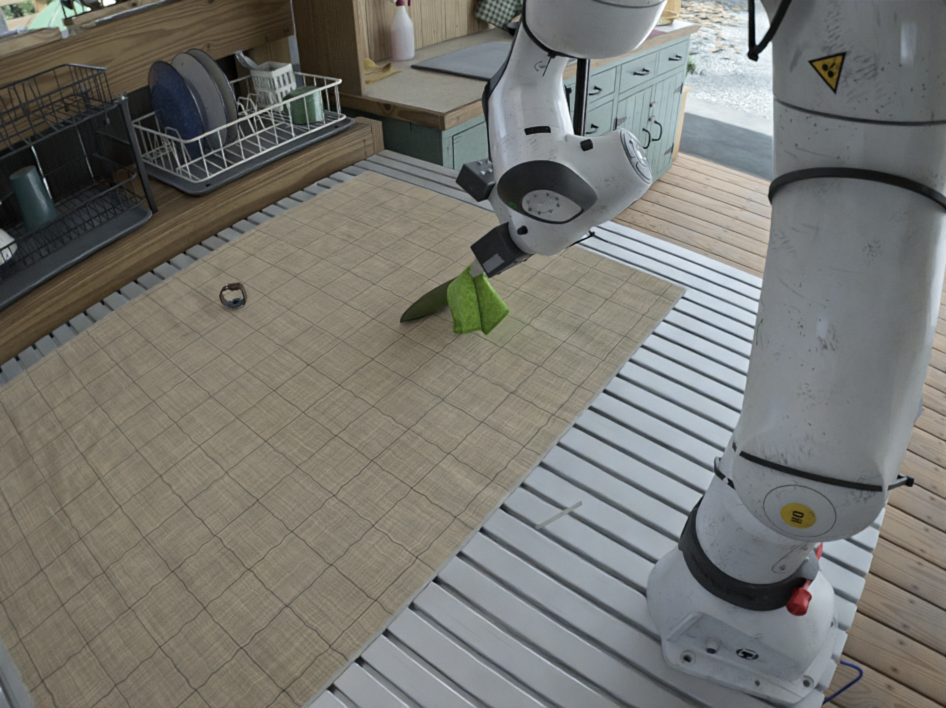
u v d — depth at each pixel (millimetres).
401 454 757
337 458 752
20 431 778
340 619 589
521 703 523
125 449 759
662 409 809
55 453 748
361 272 1067
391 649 567
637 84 2432
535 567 650
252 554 645
